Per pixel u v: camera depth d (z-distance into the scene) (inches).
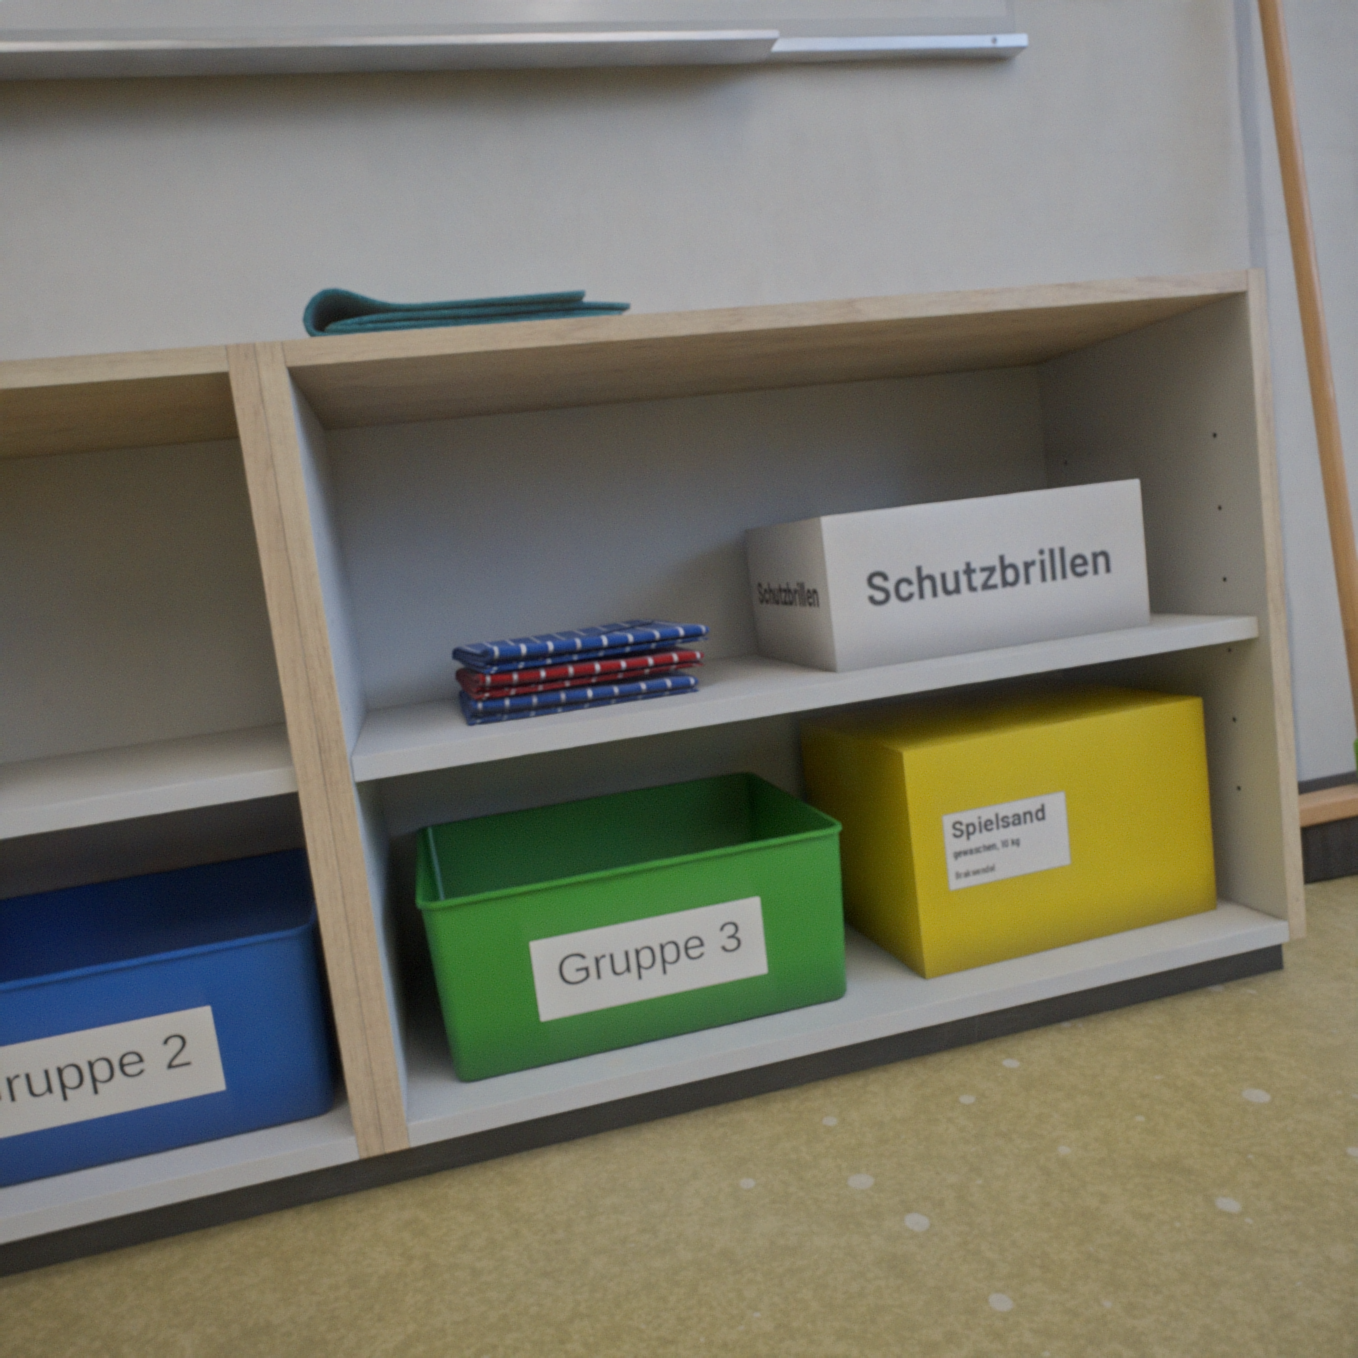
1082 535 38.04
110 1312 28.54
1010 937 38.07
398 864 43.62
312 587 30.02
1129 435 42.97
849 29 45.19
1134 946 37.99
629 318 31.46
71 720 40.44
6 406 30.08
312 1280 28.83
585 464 44.10
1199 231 50.67
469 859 43.48
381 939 32.66
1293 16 50.93
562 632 41.38
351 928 30.98
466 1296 27.43
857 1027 34.90
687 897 34.73
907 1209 28.72
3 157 39.24
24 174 39.43
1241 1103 31.71
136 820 41.23
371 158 42.10
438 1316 26.81
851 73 46.24
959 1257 26.61
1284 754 37.87
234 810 42.02
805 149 46.04
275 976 31.98
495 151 43.14
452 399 38.14
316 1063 32.60
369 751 31.80
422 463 42.63
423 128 42.46
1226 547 38.74
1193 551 40.41
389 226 42.45
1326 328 48.77
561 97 43.57
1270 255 51.64
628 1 43.03
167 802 30.03
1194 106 50.10
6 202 39.37
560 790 44.91
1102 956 37.49
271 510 29.62
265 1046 32.15
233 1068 32.00
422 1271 28.64
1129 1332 23.56
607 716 32.94
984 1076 35.02
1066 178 48.91
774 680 36.51
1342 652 54.36
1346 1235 25.72
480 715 35.09
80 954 40.38
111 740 40.81
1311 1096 31.63
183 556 40.89
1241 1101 31.81
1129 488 38.32
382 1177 32.92
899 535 36.45
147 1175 30.72
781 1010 36.03
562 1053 34.36
